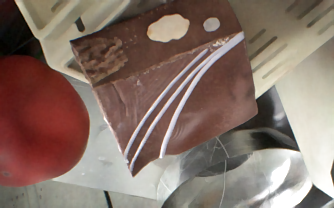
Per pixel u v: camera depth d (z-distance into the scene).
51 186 0.763
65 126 0.322
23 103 0.310
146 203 0.657
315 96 0.365
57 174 0.336
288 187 0.512
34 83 0.315
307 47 0.286
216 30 0.231
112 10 0.235
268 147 0.433
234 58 0.239
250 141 0.435
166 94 0.242
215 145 0.434
